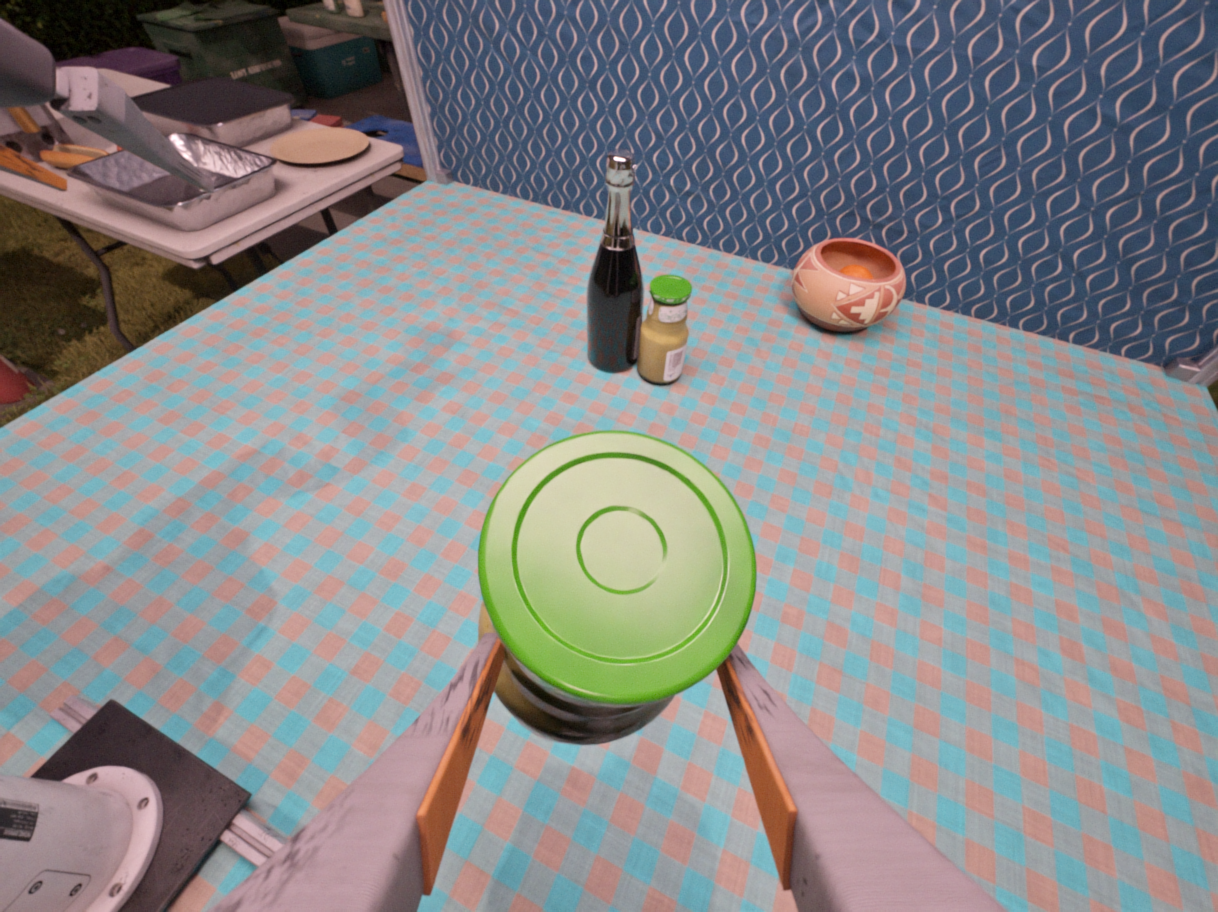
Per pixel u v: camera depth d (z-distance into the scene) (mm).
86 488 638
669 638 98
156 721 478
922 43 728
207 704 489
